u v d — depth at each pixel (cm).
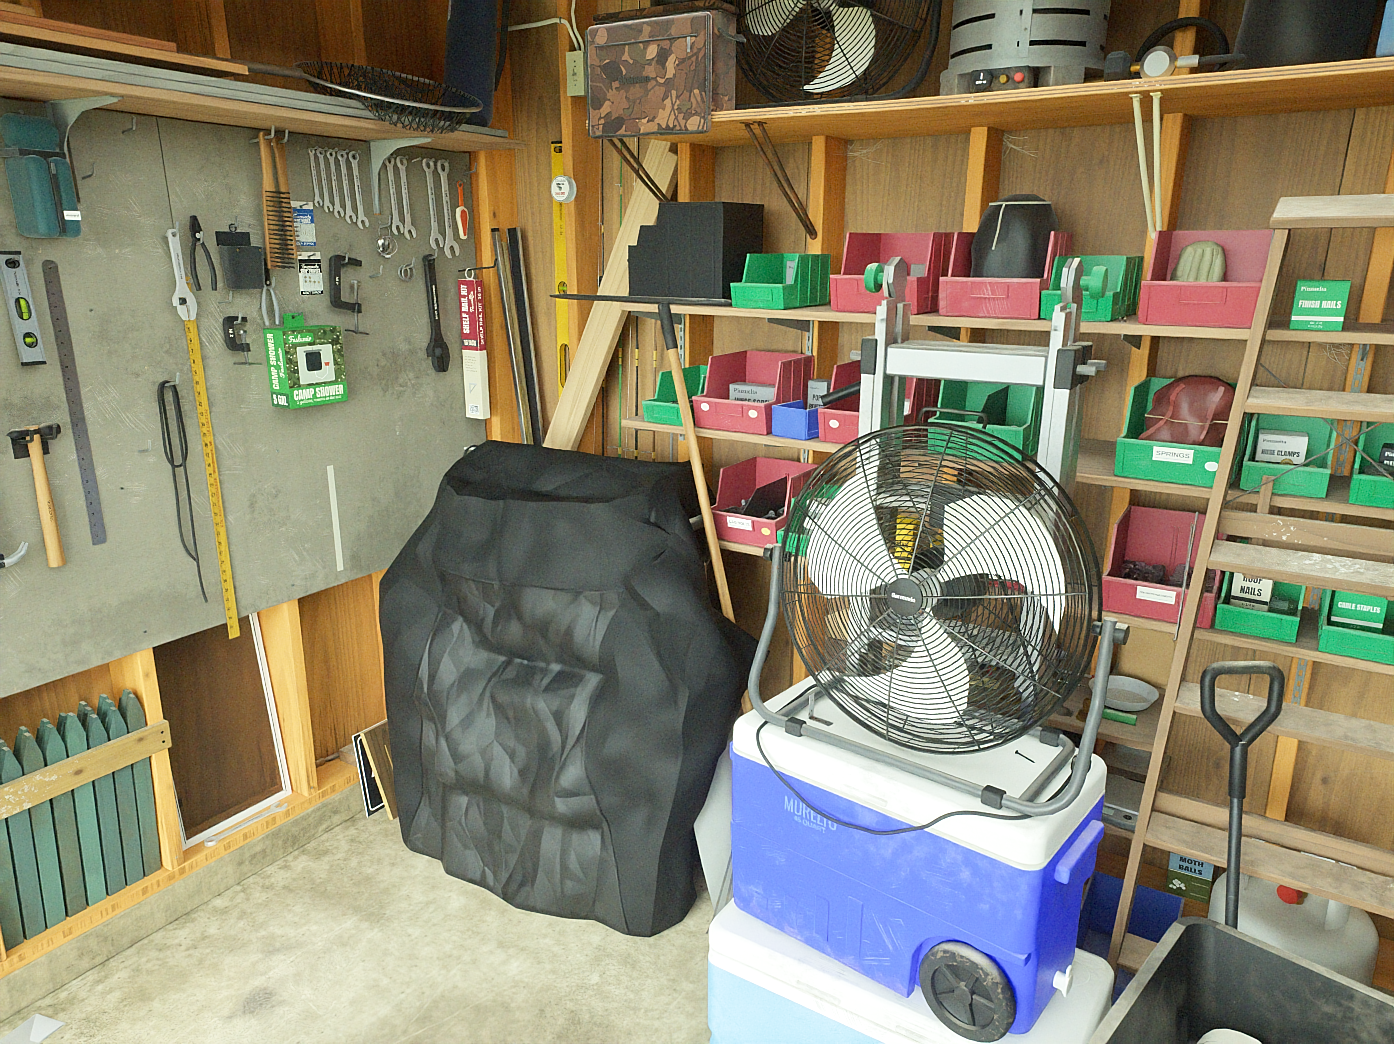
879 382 203.9
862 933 183.0
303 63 245.4
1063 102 191.5
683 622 233.7
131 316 228.6
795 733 186.6
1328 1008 173.6
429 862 286.9
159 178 229.5
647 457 320.1
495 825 271.4
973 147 232.3
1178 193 221.4
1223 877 227.8
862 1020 184.4
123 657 246.9
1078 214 236.8
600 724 244.7
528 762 258.4
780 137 255.5
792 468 275.2
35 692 238.4
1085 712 224.8
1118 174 230.5
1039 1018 178.4
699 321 288.6
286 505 270.1
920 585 175.1
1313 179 212.0
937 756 180.6
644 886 249.5
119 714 241.2
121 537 234.2
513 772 259.8
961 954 169.7
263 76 263.2
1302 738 181.8
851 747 179.7
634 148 296.0
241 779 281.6
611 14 228.6
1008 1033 175.0
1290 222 167.8
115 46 195.2
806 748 183.0
